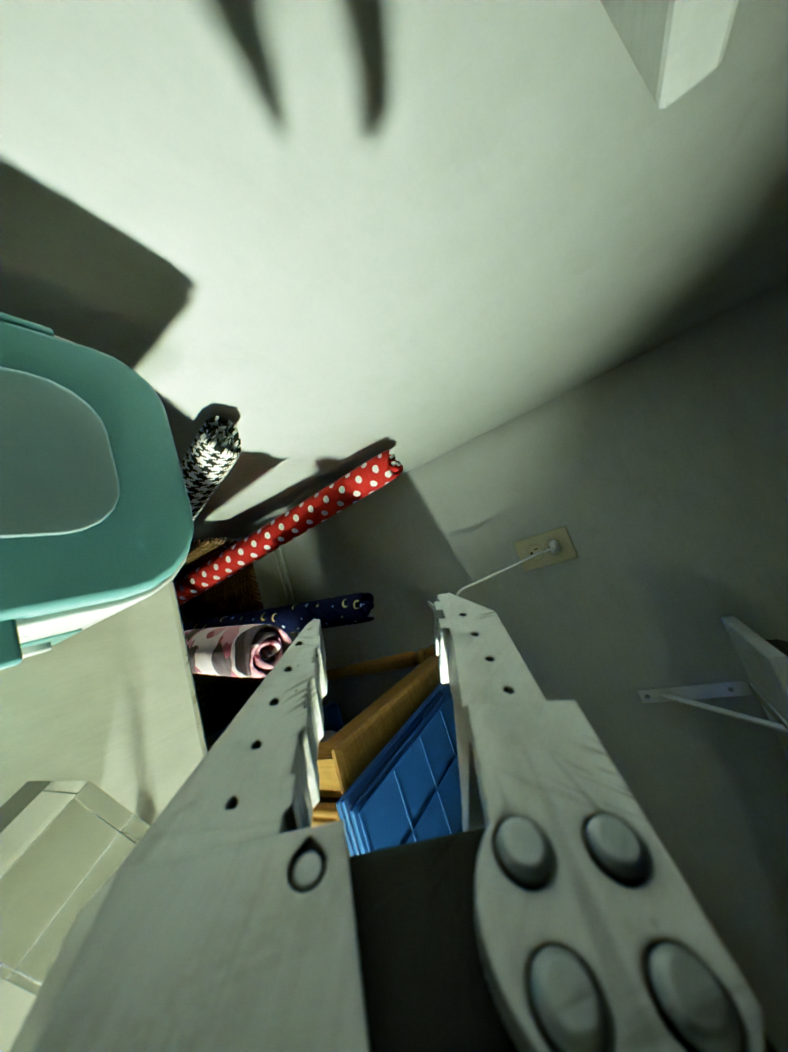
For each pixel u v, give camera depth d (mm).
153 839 50
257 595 837
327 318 355
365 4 175
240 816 53
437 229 300
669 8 104
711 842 644
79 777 221
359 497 692
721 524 631
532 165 274
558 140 263
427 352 462
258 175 227
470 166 261
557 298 439
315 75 193
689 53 114
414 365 482
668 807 674
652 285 476
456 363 509
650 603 684
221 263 272
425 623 928
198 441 411
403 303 368
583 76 231
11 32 154
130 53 168
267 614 743
